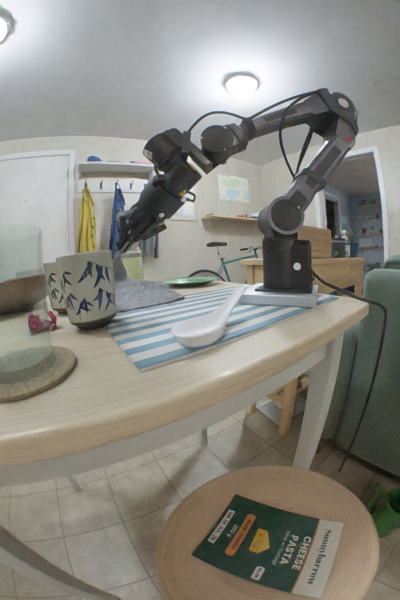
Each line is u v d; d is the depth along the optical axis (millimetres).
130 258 597
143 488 633
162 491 626
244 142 313
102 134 1831
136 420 113
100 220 2063
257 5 457
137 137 2044
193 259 2723
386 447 436
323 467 649
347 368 577
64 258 220
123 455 162
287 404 834
